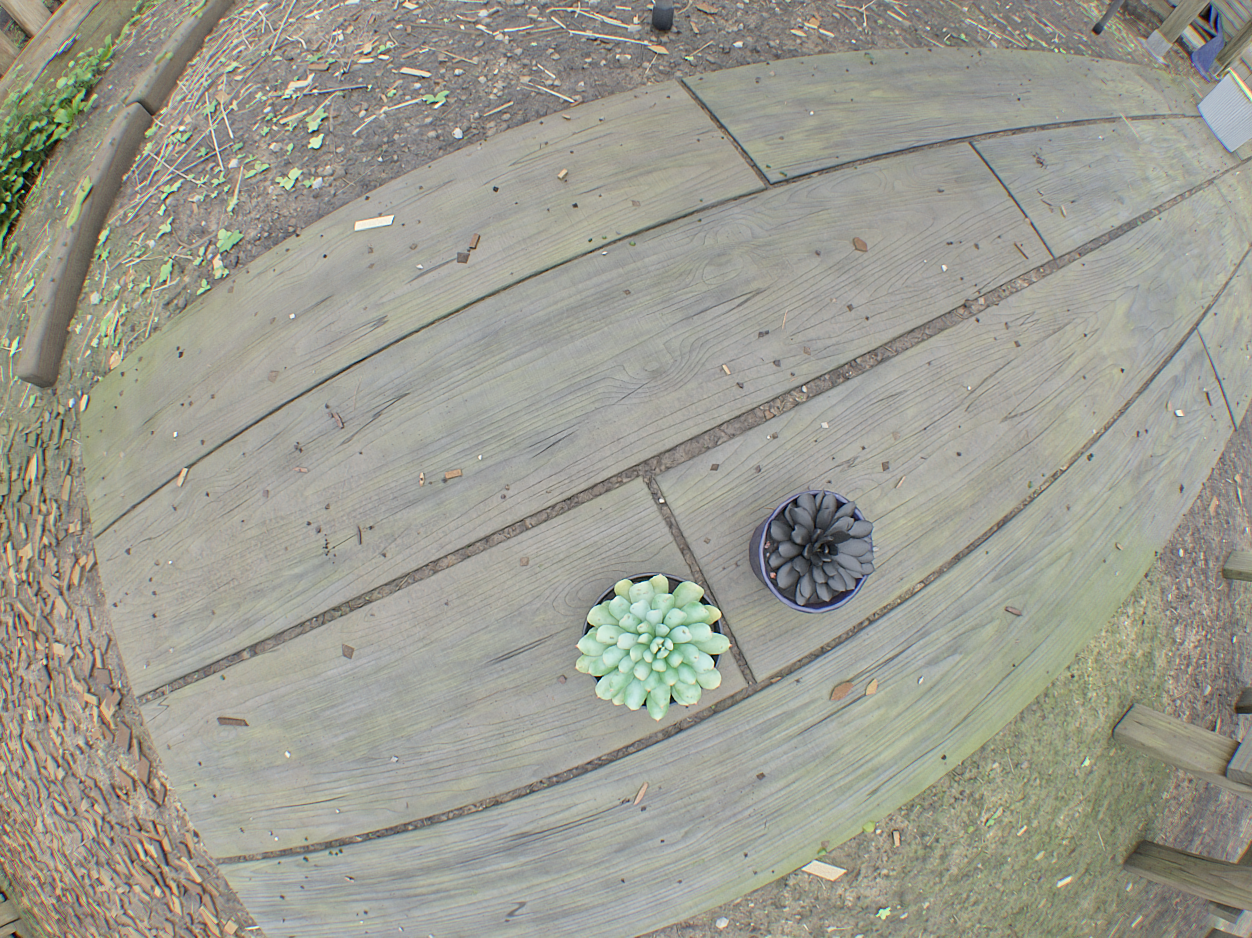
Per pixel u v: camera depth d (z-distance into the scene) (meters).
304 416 0.479
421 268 0.512
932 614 0.444
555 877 0.392
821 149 0.550
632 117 0.556
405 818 0.401
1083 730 0.409
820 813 0.406
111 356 0.501
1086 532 0.459
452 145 0.553
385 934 0.366
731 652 0.442
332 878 0.380
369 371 0.488
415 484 0.466
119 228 0.540
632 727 0.425
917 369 0.494
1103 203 0.566
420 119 0.557
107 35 0.681
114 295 0.515
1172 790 0.368
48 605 0.423
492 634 0.441
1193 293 0.541
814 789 0.411
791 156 0.545
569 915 0.382
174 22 0.699
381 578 0.449
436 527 0.459
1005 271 0.522
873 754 0.417
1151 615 0.438
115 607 0.430
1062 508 0.464
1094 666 0.428
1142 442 0.482
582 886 0.390
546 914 0.382
